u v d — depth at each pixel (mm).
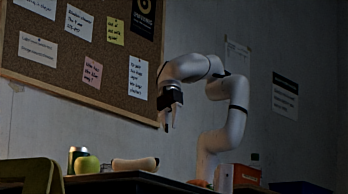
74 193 2627
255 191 3750
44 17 3247
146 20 3664
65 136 3305
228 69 4091
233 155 4078
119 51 3531
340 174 4779
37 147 3201
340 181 4772
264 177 4259
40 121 3219
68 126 3319
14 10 3144
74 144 3336
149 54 3665
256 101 4249
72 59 3338
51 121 3258
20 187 2738
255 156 4050
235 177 3753
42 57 3227
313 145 4628
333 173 4772
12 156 3114
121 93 3524
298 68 4566
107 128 3471
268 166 4291
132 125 3579
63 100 3309
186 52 3869
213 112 3985
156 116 3672
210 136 3095
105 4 3490
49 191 1688
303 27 4638
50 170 1649
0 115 3086
